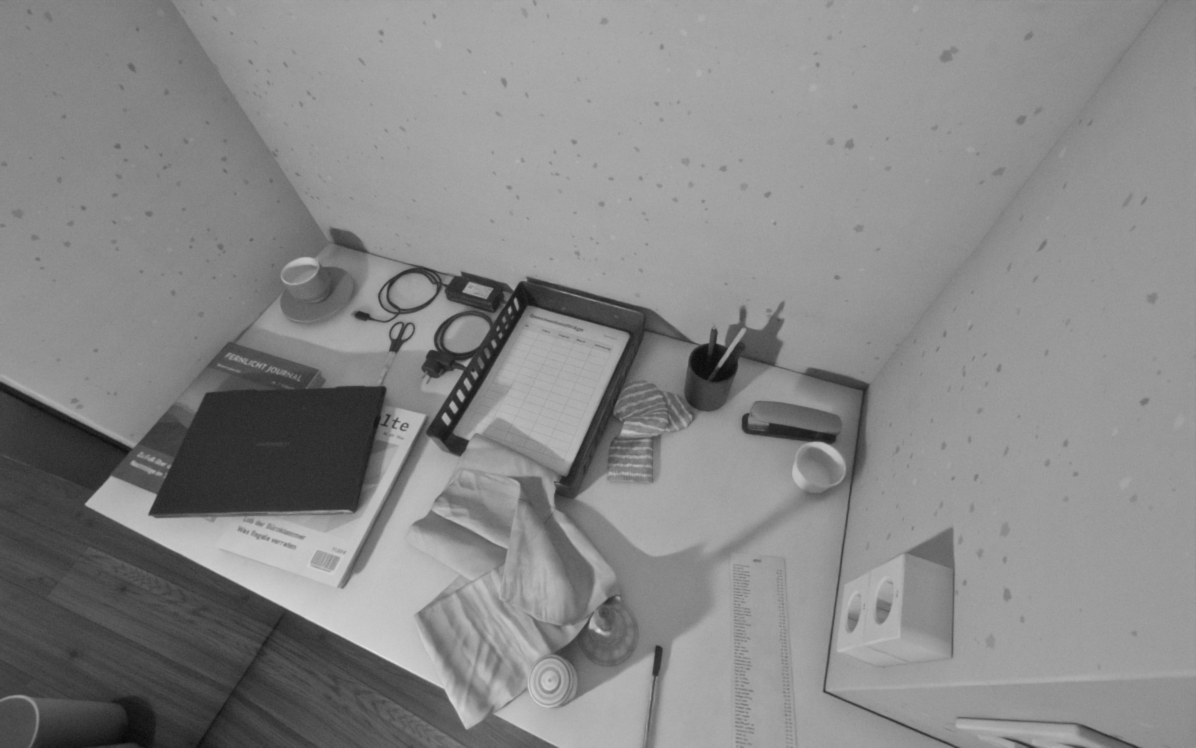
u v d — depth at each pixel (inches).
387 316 39.67
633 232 30.32
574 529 29.18
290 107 32.83
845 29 18.45
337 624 27.78
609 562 28.76
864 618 18.86
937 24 17.36
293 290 38.08
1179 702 9.90
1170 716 10.66
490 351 35.86
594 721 24.77
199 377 36.34
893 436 26.16
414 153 31.94
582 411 33.70
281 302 40.08
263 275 39.81
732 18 19.51
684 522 29.75
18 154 25.32
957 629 15.78
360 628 27.61
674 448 32.32
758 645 26.11
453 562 28.59
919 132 20.24
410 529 29.52
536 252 35.24
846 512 29.56
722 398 32.36
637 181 27.26
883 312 28.10
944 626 16.04
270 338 39.11
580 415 33.54
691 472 31.39
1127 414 11.79
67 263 28.33
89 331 30.19
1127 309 12.77
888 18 17.73
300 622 63.57
